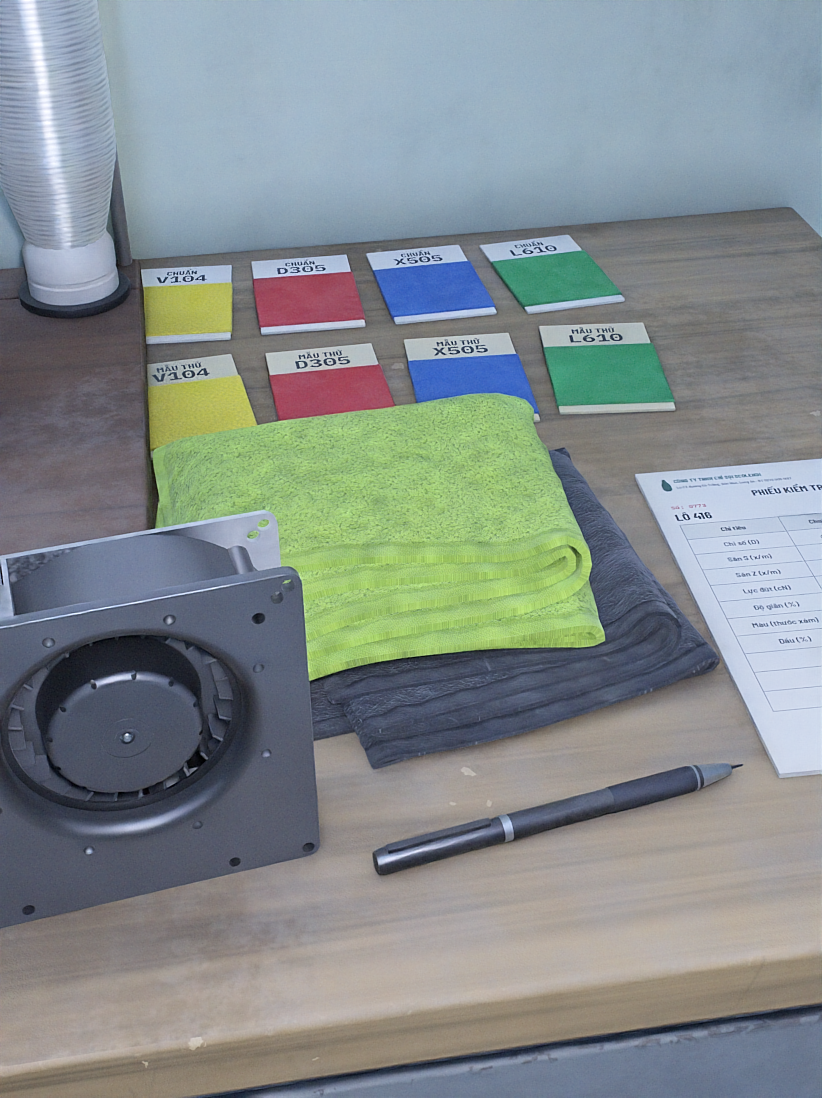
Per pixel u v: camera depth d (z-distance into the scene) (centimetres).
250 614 45.2
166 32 87.1
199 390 78.9
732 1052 55.0
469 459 65.2
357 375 80.0
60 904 49.5
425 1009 46.6
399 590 58.5
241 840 50.3
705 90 94.4
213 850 50.2
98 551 45.9
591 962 47.7
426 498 62.7
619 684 57.9
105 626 43.9
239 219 94.2
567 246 94.0
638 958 47.8
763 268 91.2
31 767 48.3
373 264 92.2
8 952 48.5
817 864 51.1
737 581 64.2
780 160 98.0
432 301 87.4
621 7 90.6
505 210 96.8
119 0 85.7
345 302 87.5
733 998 48.8
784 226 96.4
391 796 54.0
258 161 92.3
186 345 83.9
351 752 56.0
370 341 84.0
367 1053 47.3
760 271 90.8
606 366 80.4
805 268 91.1
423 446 66.2
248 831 50.2
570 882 50.5
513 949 48.2
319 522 61.4
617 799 52.7
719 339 83.5
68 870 48.7
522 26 90.3
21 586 45.9
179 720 46.7
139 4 86.0
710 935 48.6
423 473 64.3
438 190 95.3
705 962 47.8
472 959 47.9
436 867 51.2
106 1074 45.8
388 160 93.6
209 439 68.5
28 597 45.3
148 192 92.3
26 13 69.6
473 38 90.2
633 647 59.2
